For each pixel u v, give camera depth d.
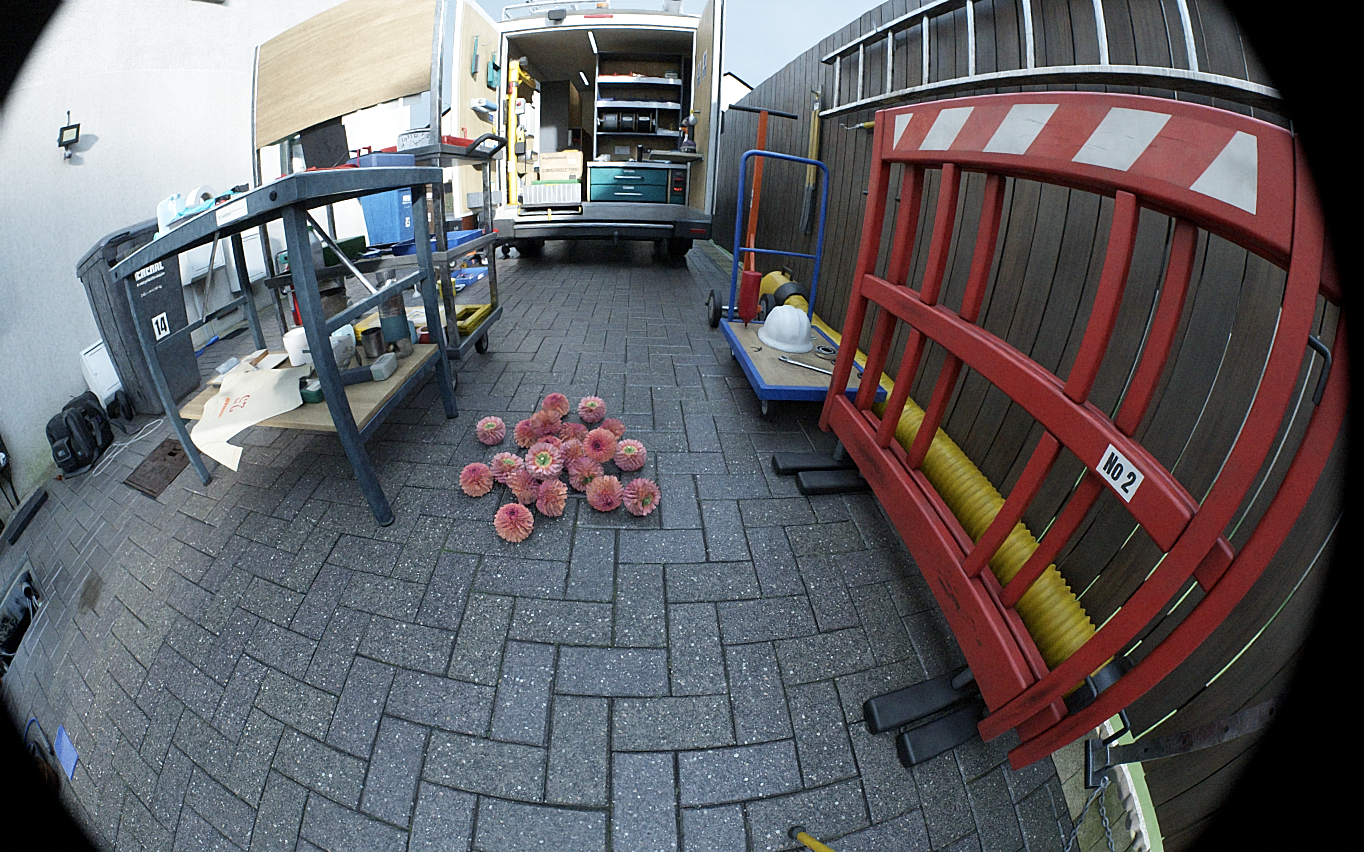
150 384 0.998
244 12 1.095
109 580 0.352
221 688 0.352
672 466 1.109
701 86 2.146
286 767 0.295
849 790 0.378
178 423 0.694
